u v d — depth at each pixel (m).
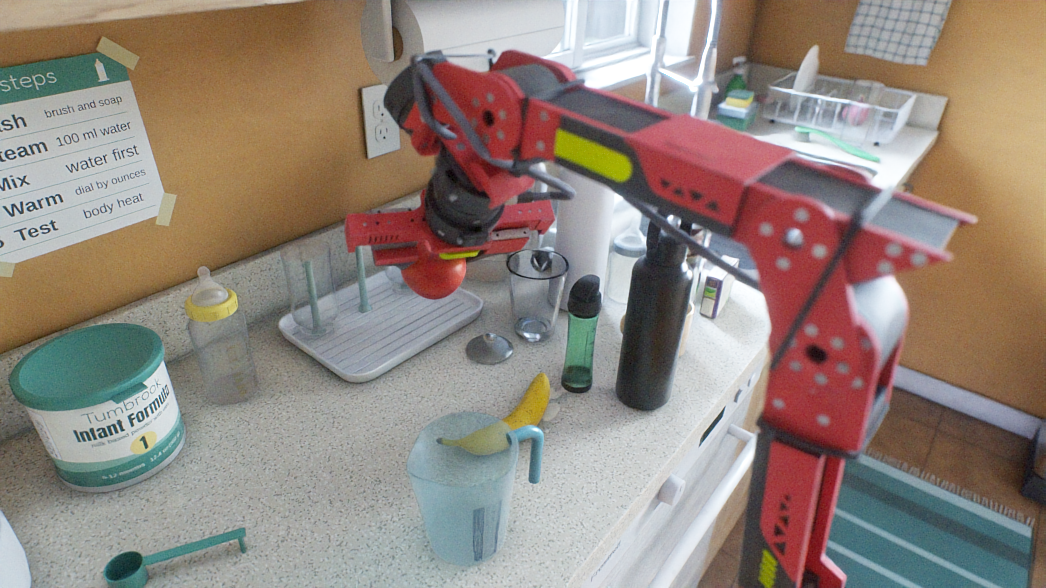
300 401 0.840
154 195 0.814
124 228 0.804
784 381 0.364
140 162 0.787
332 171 1.023
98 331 0.734
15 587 0.566
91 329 0.734
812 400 0.357
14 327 0.746
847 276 0.316
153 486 0.714
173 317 0.875
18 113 0.675
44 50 0.677
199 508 0.691
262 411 0.821
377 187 1.109
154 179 0.808
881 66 2.017
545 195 0.563
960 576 1.703
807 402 0.359
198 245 0.889
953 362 2.231
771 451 0.382
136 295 0.845
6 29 0.396
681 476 0.948
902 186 2.030
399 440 0.787
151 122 0.785
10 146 0.678
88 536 0.657
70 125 0.715
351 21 0.955
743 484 1.578
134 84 0.756
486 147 0.439
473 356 0.926
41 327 0.768
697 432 0.843
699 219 0.355
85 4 0.423
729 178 0.333
